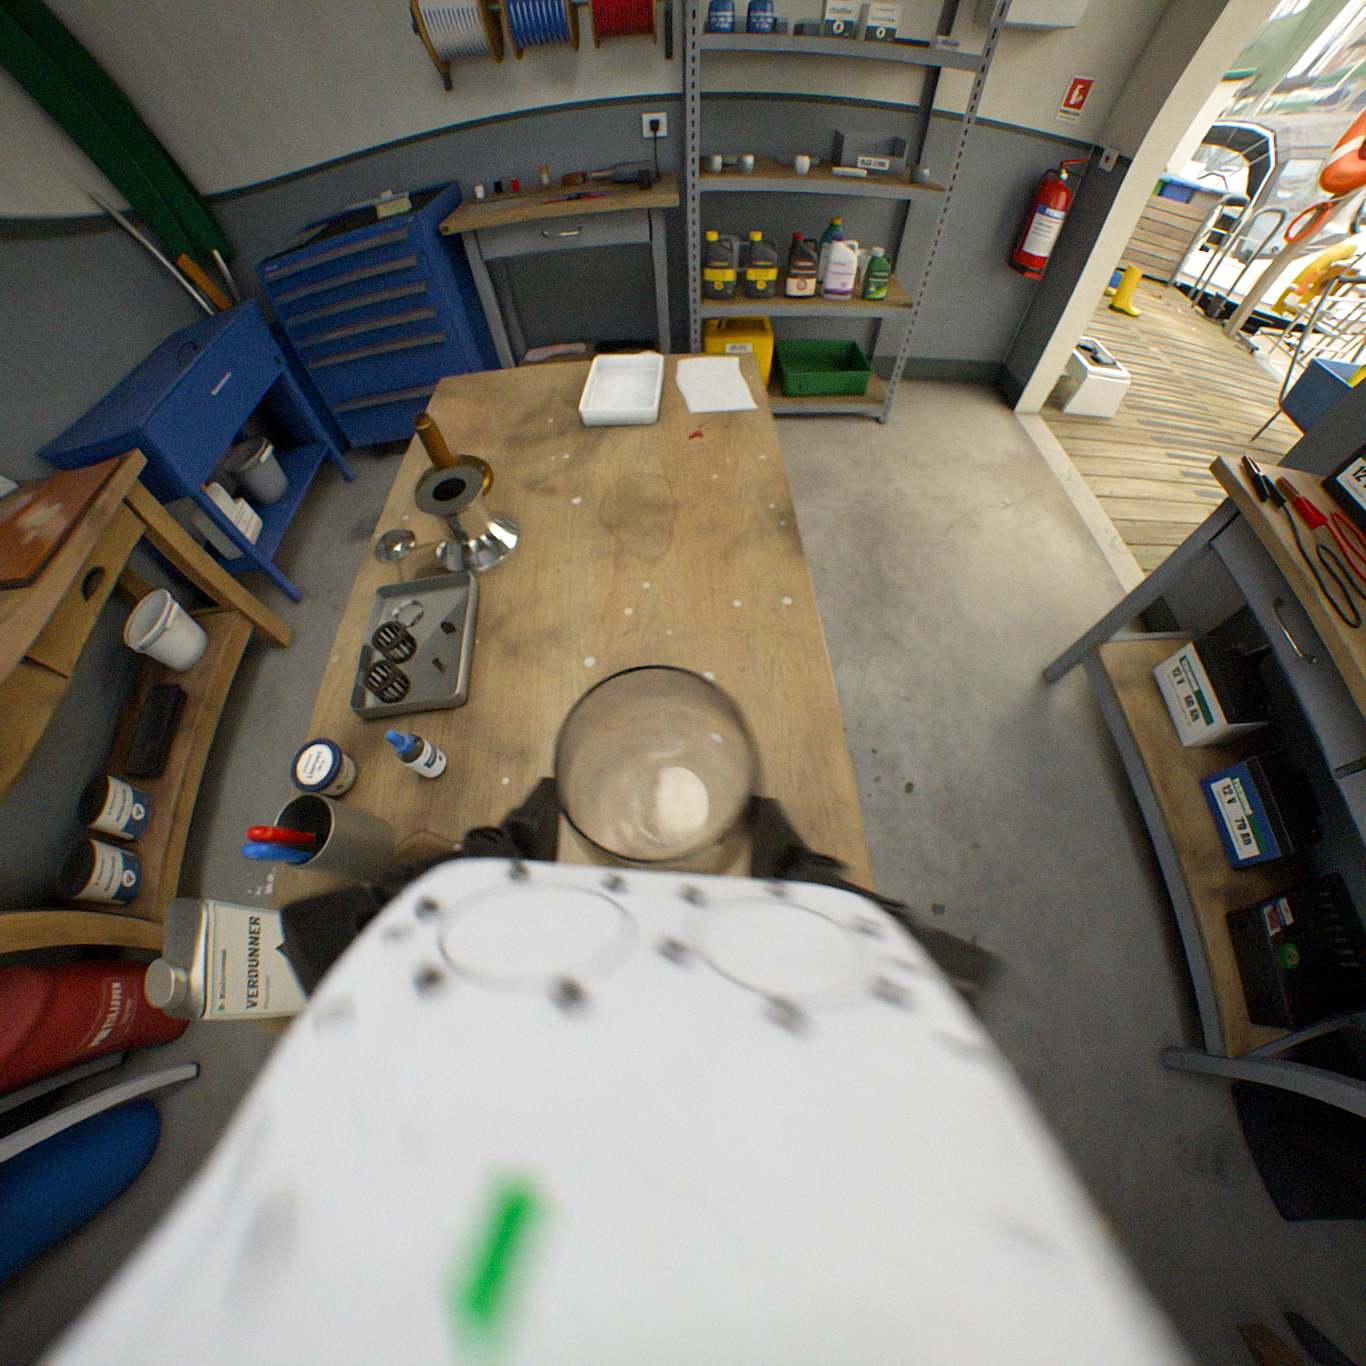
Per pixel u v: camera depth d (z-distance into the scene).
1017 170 1.452
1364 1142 0.834
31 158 0.949
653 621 0.654
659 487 0.777
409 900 0.077
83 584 0.787
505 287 1.747
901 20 1.048
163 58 0.993
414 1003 0.054
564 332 2.027
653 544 0.719
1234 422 2.397
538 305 1.906
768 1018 0.059
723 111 1.321
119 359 1.078
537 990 0.059
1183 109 1.068
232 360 1.214
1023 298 1.946
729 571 0.694
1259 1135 0.857
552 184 1.460
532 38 0.948
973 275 1.869
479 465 0.783
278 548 1.815
